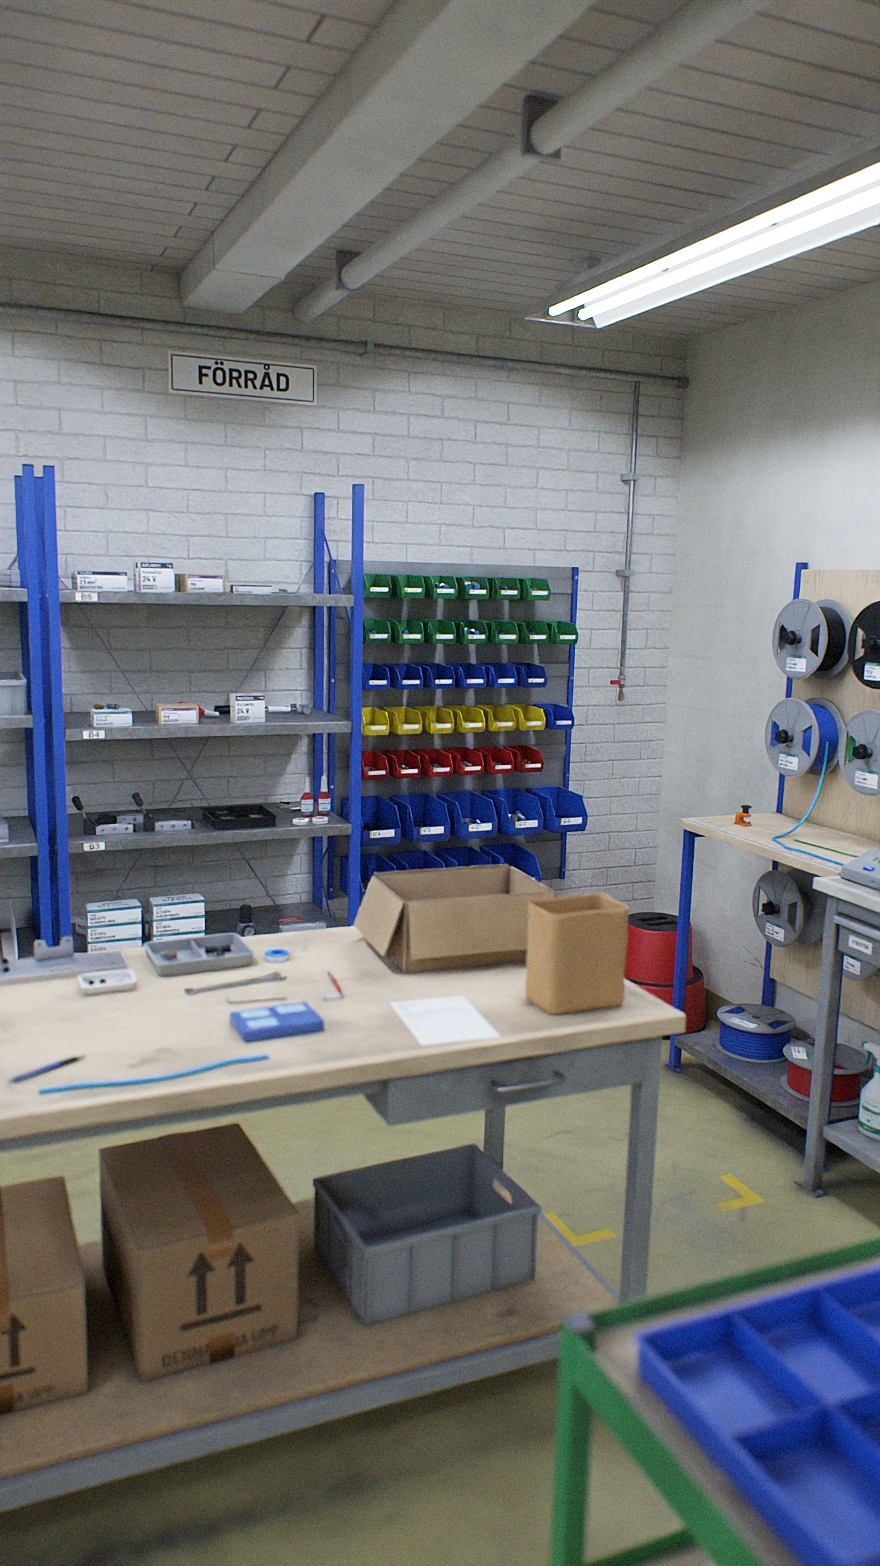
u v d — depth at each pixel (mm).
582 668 4485
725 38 2002
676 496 4518
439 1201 2612
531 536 4299
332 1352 2164
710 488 4329
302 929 3783
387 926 2382
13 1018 2080
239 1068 1891
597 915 2157
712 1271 2818
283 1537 2003
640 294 3206
